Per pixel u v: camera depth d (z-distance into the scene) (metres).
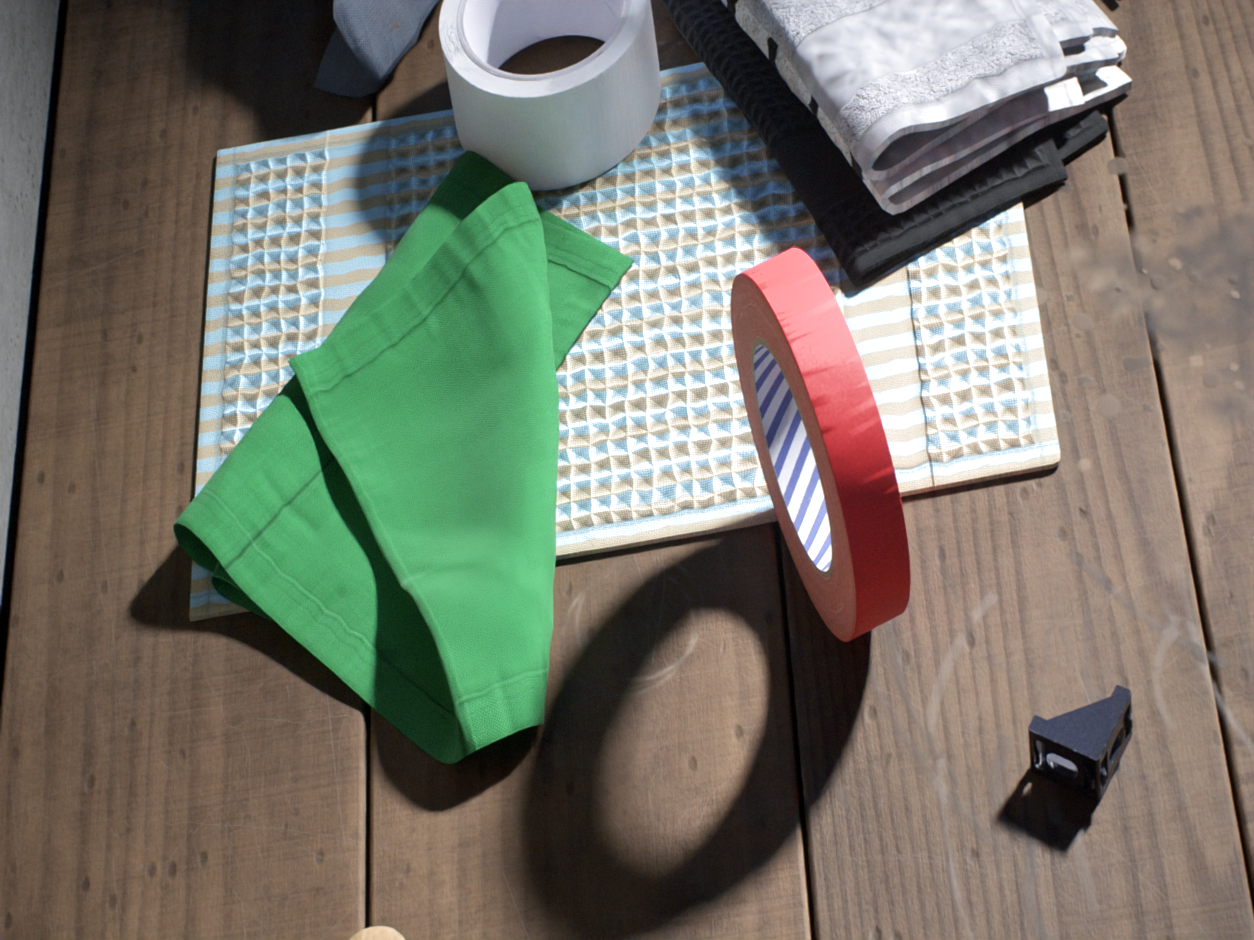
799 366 1.245
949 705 1.300
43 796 1.344
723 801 1.289
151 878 1.311
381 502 1.394
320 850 1.306
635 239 1.475
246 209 1.528
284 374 1.461
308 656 1.366
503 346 1.421
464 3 1.515
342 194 1.524
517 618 1.329
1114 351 1.396
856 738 1.298
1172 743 1.272
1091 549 1.335
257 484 1.402
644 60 1.496
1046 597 1.324
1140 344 1.396
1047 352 1.402
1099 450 1.365
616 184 1.498
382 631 1.361
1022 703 1.295
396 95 1.562
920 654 1.317
